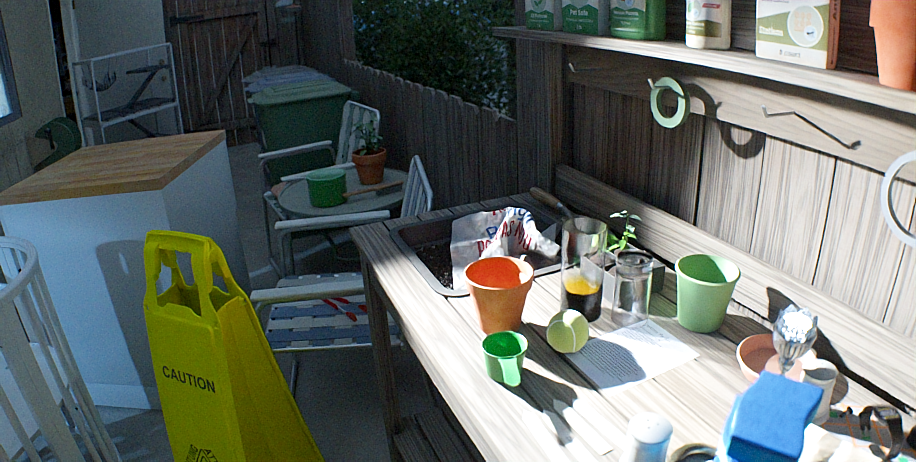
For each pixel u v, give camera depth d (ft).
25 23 9.837
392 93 9.460
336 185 7.017
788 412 1.356
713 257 2.926
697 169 3.465
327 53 14.525
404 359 7.358
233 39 17.234
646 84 3.484
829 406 2.039
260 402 4.038
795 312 2.064
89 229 5.304
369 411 6.385
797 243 2.814
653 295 3.206
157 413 6.173
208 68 17.186
